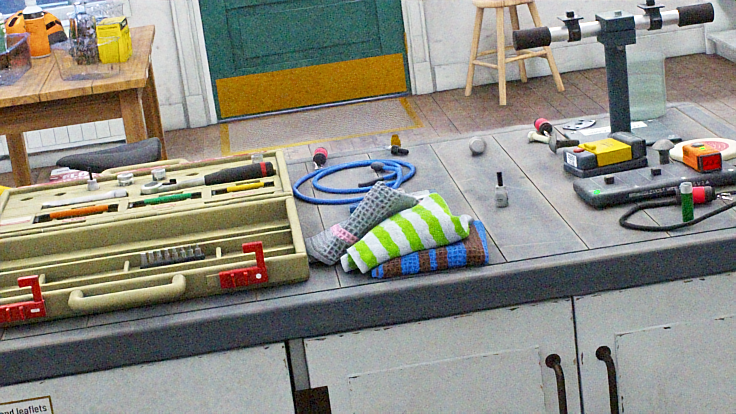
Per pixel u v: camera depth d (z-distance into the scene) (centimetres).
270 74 662.2
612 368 172.2
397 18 661.1
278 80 663.4
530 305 172.8
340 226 187.1
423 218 174.3
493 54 670.5
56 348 166.6
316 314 168.7
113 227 196.8
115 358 167.7
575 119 234.5
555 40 213.4
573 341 174.7
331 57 663.1
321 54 663.5
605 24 210.3
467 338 173.2
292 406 173.3
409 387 173.8
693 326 175.4
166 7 648.9
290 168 227.8
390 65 666.8
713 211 176.6
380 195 179.3
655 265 171.4
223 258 181.0
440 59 668.6
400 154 227.4
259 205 198.1
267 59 661.6
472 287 169.8
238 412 172.8
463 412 175.4
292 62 661.9
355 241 179.4
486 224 187.8
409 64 667.7
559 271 170.3
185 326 167.5
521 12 666.3
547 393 176.3
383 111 644.5
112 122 620.7
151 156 364.3
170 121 662.3
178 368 170.5
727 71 636.5
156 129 502.2
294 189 213.1
